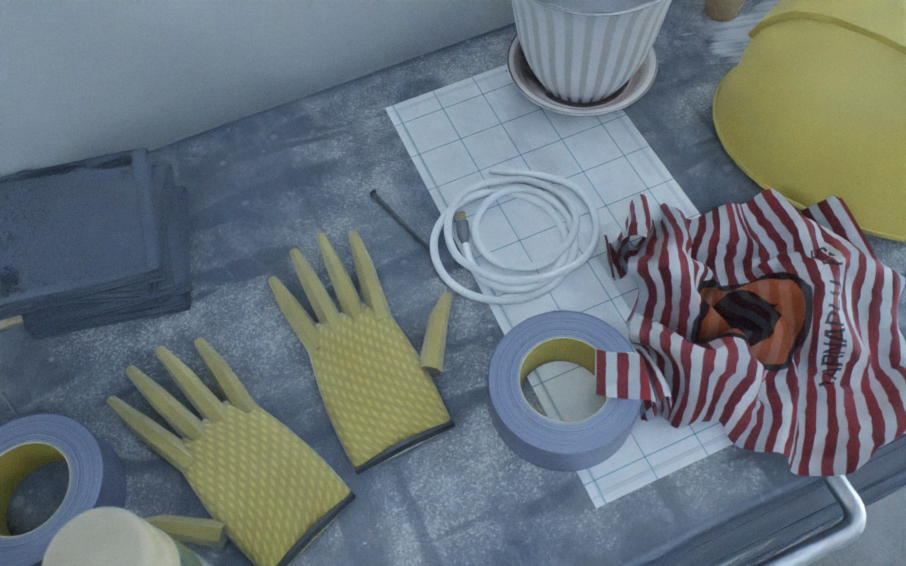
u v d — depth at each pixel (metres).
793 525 0.937
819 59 0.721
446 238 0.795
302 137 0.886
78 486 0.646
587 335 0.689
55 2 0.813
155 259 0.704
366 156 0.868
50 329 0.740
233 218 0.834
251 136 0.891
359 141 0.879
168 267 0.751
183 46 0.916
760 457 0.678
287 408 0.723
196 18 0.894
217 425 0.693
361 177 0.853
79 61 0.877
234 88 0.994
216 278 0.798
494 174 0.842
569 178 0.837
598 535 0.652
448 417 0.697
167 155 0.883
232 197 0.849
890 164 0.720
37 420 0.678
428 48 1.074
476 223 0.805
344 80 1.058
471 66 0.928
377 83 0.922
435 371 0.721
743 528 0.752
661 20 0.781
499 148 0.862
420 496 0.676
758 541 0.930
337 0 0.952
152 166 0.785
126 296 0.731
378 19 1.000
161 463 0.703
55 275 0.695
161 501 0.685
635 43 0.775
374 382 0.705
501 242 0.801
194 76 0.955
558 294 0.767
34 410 0.735
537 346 0.688
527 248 0.795
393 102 0.905
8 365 0.760
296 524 0.648
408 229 0.811
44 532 0.628
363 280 0.762
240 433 0.687
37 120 0.914
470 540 0.655
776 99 0.753
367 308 0.748
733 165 0.836
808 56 0.727
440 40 1.071
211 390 0.736
